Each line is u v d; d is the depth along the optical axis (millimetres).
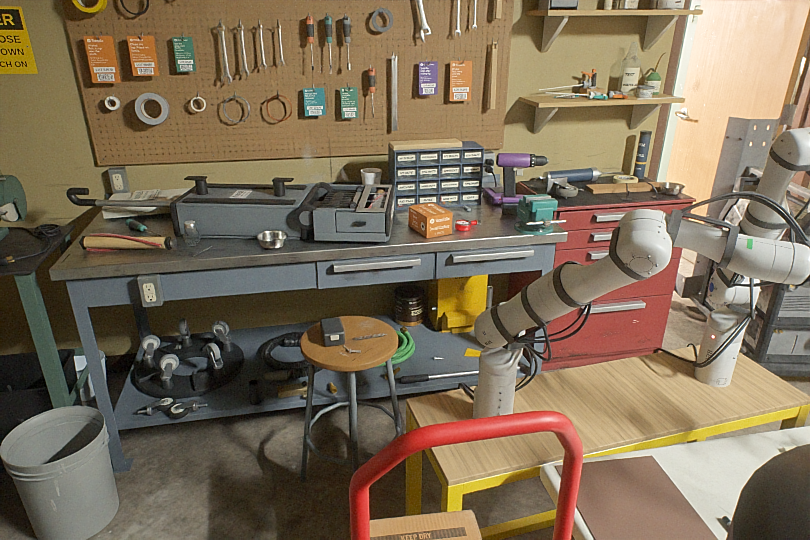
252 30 2383
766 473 321
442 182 2619
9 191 2038
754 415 1520
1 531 2016
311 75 2498
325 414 2590
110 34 2289
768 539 274
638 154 2890
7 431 2187
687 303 3596
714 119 3841
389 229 2061
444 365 2594
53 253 2604
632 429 1448
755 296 1495
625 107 2880
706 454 1308
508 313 1254
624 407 1528
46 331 1999
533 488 2191
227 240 2133
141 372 2493
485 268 2236
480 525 2032
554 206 2146
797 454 328
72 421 2080
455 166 2517
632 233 994
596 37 2710
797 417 1580
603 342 2848
